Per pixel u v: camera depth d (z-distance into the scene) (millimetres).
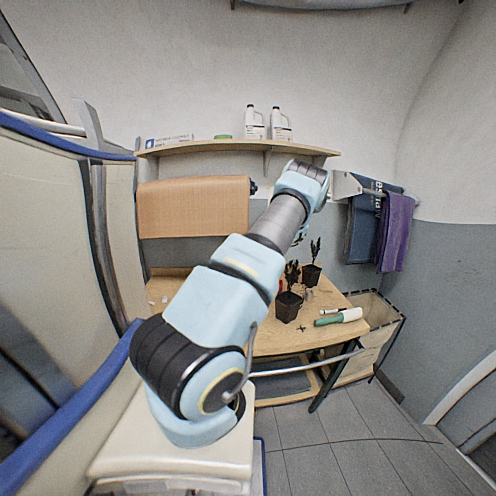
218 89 800
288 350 636
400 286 1074
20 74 3428
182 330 189
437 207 782
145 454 171
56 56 713
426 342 842
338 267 1242
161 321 201
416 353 890
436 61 836
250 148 885
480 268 669
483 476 830
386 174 1040
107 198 256
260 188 1036
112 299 254
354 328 672
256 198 1053
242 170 996
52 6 678
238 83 794
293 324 738
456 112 748
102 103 761
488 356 700
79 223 195
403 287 1039
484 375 755
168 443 177
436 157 785
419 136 852
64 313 173
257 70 774
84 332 198
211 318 188
